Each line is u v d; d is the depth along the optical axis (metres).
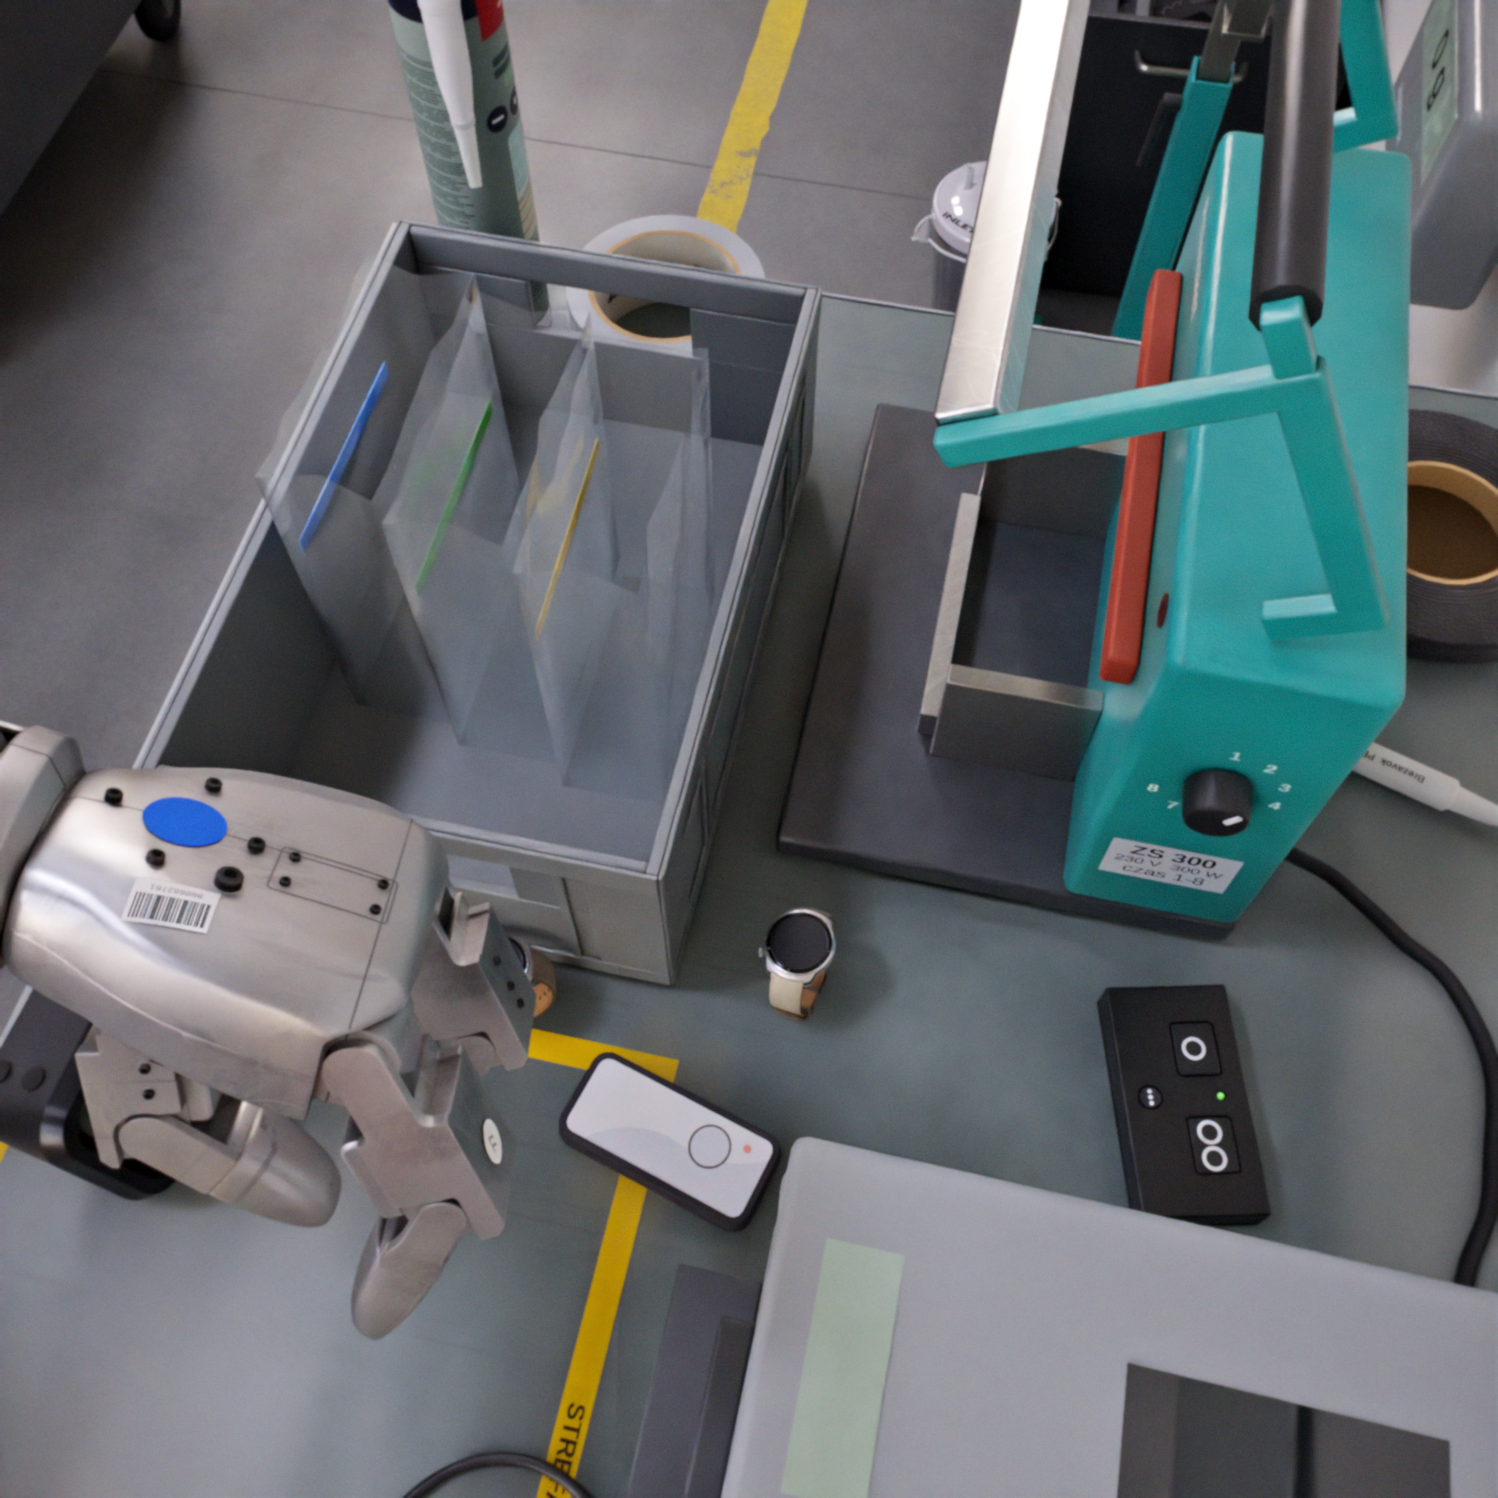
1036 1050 0.626
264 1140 0.372
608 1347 0.570
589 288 0.702
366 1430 0.556
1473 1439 0.425
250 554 0.605
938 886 0.663
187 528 1.834
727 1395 0.451
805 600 0.739
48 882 0.310
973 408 0.424
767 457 0.629
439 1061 0.343
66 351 1.976
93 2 2.021
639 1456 0.488
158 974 0.303
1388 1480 0.420
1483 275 1.021
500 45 0.673
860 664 0.694
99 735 1.691
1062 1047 0.627
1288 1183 0.599
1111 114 1.765
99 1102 0.353
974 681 0.616
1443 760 0.694
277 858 0.332
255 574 0.608
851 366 0.814
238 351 1.976
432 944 0.369
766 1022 0.632
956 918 0.655
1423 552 0.751
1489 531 0.757
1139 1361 0.435
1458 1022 0.632
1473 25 0.973
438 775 0.677
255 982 0.305
